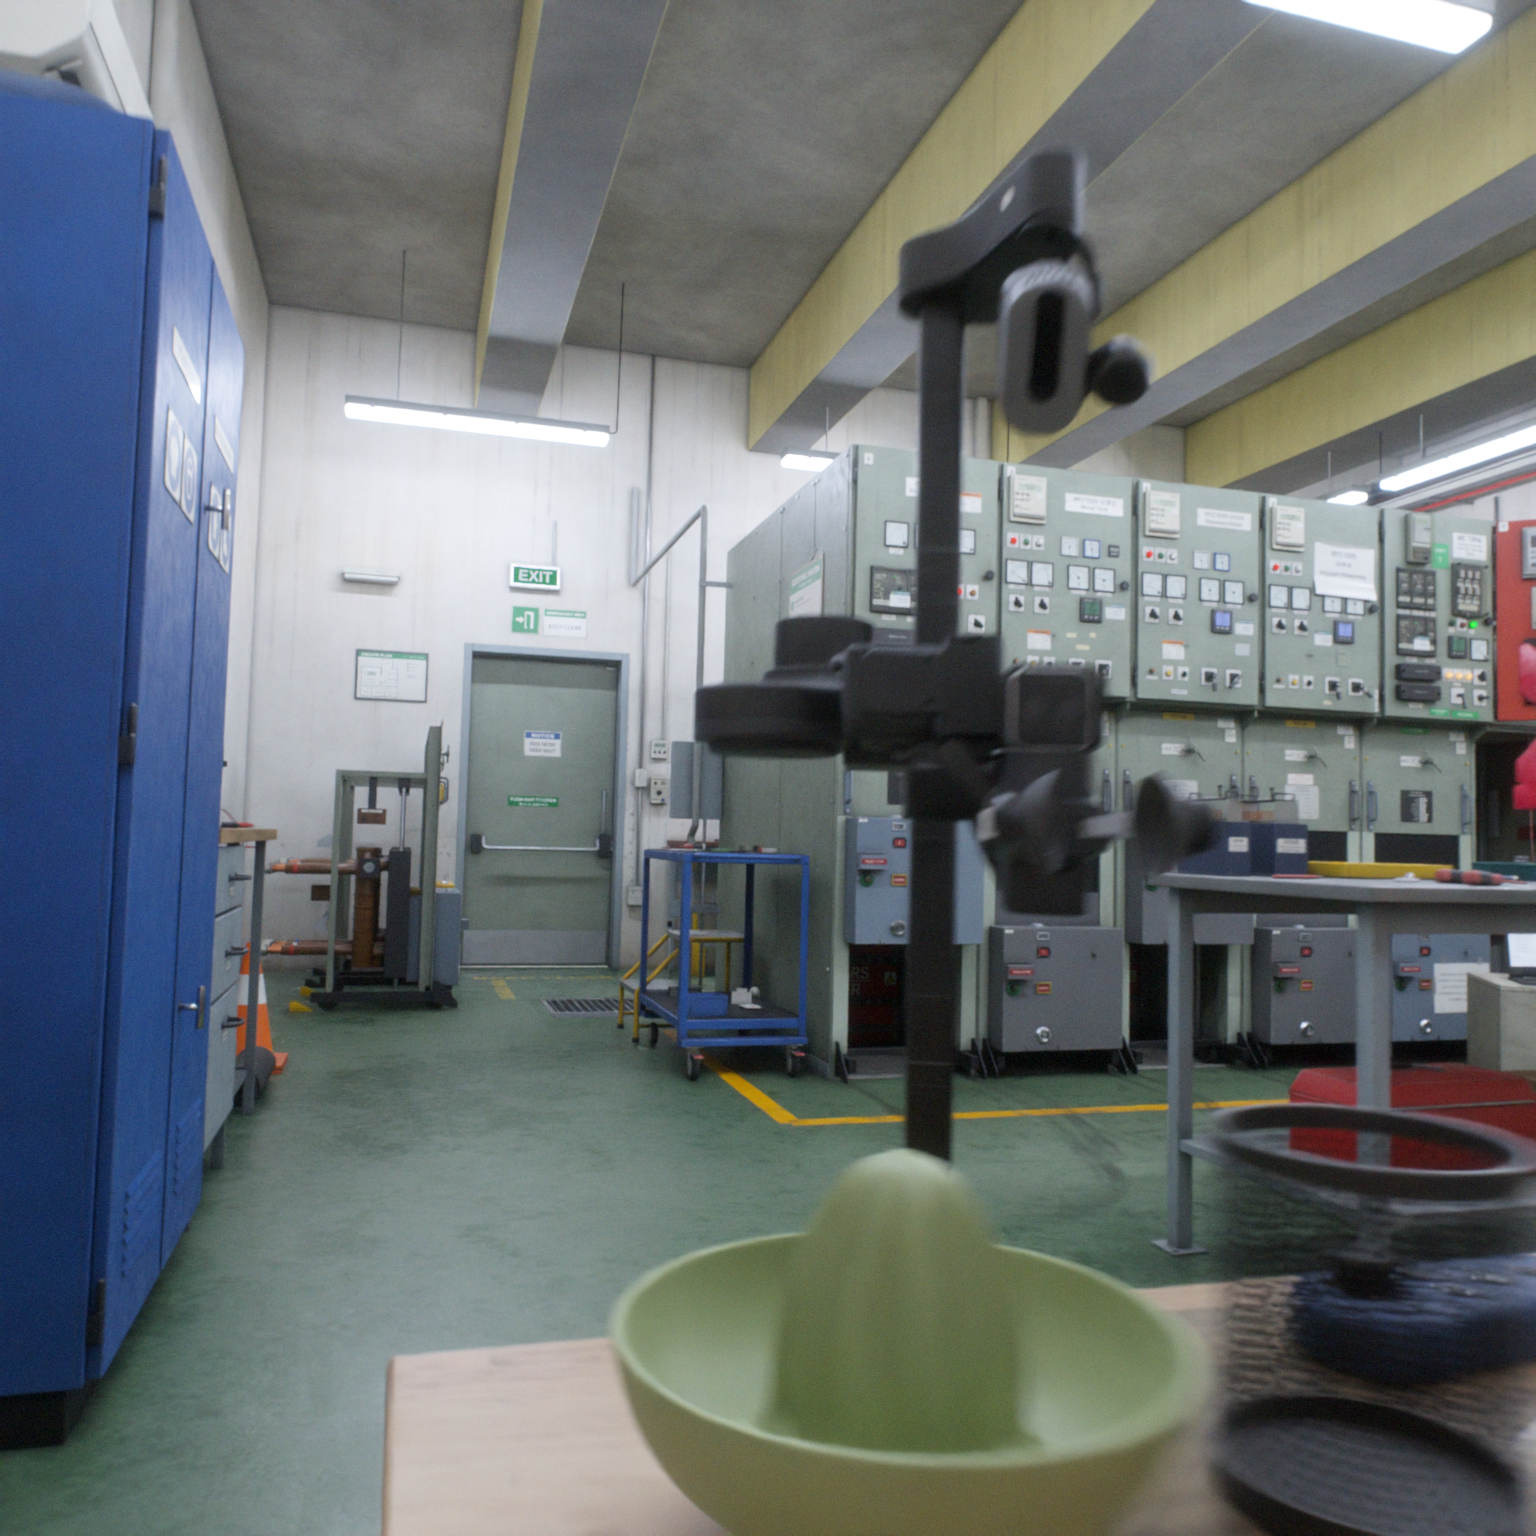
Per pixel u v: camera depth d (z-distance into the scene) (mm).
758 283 7444
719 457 8706
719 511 8687
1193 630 5065
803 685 911
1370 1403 375
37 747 1827
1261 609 5192
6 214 1850
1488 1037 4461
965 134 5389
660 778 8429
